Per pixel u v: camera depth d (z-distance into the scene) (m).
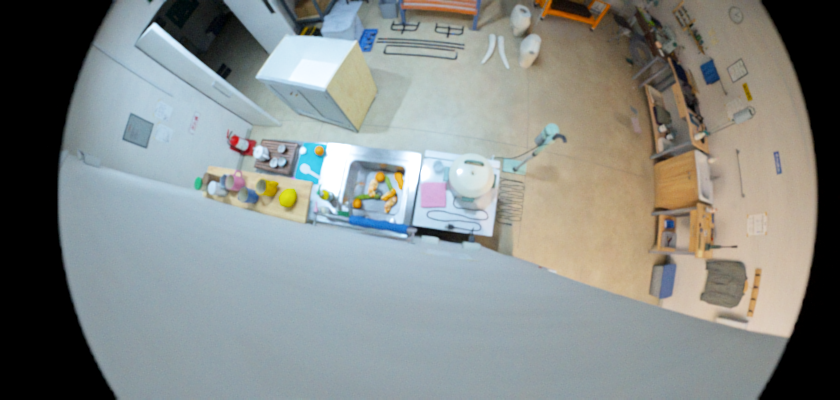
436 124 2.481
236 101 1.765
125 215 0.136
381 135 2.465
